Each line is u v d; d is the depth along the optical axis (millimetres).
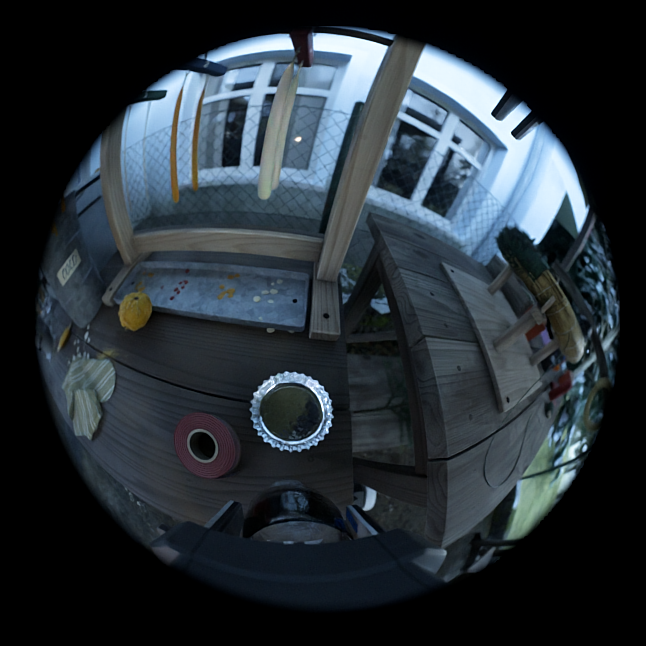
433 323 215
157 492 75
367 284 520
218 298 271
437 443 135
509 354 213
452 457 117
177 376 186
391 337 837
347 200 204
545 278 107
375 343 1199
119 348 163
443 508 81
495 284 309
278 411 203
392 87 64
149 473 87
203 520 80
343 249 269
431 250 374
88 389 84
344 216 224
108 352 147
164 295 245
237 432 174
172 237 240
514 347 233
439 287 275
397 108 91
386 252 314
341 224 235
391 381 784
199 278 287
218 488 121
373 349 1167
